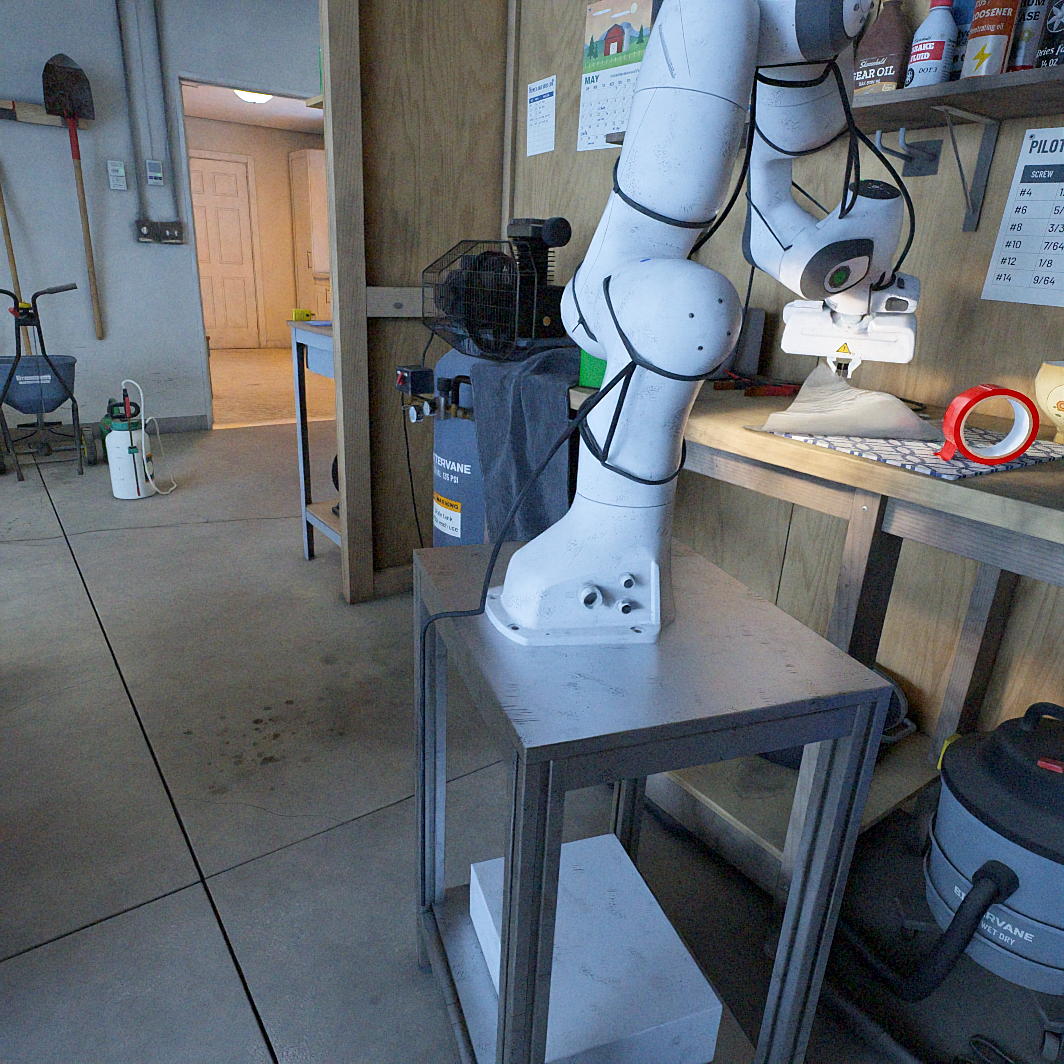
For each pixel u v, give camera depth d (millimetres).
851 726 752
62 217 4183
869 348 1198
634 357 697
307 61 4661
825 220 1039
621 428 766
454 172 2380
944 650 1563
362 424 2410
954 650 1547
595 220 2191
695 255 1918
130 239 4400
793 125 872
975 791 1201
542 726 655
